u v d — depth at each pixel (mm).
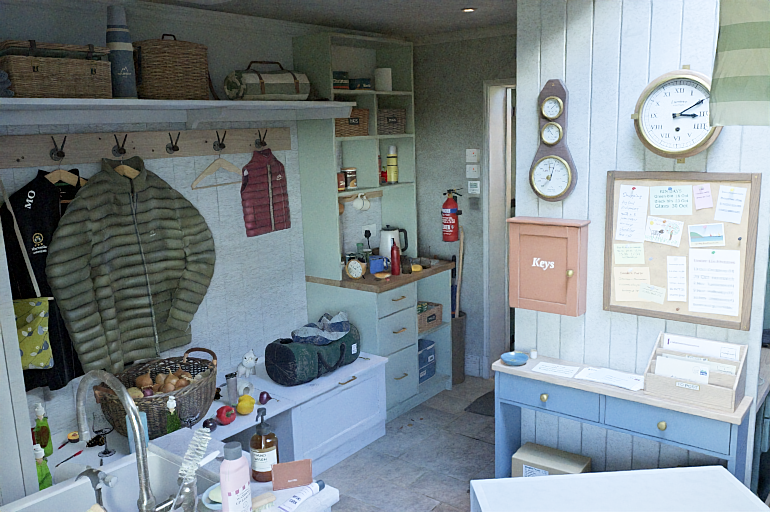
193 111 3349
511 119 4774
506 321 4900
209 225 3582
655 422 2201
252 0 3194
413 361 4227
